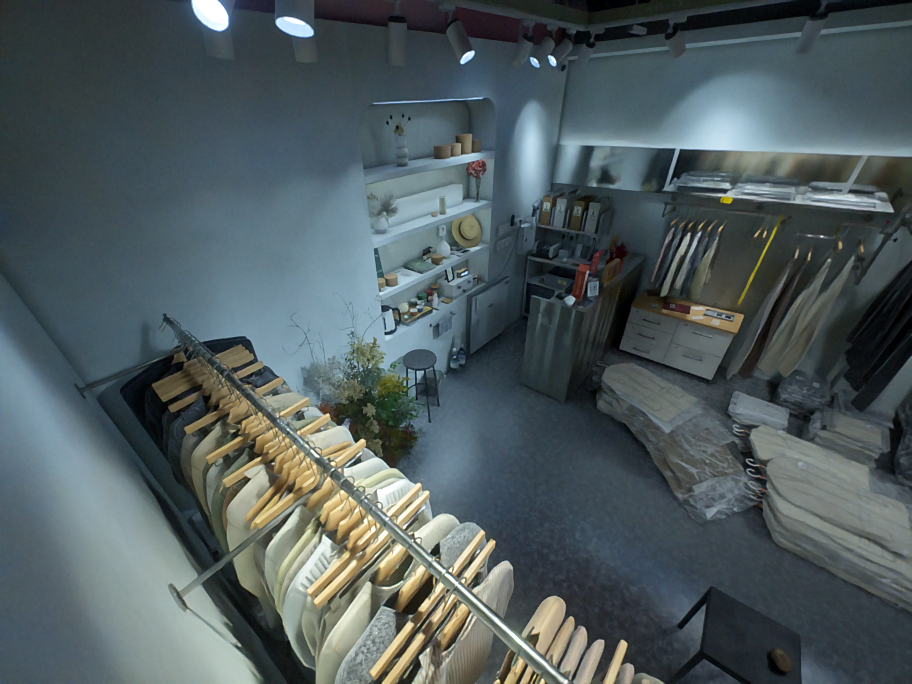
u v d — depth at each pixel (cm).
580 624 202.9
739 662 151.6
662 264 357.3
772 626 161.3
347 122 210.8
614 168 364.9
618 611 207.3
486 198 346.9
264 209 193.8
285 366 238.7
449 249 334.7
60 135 131.9
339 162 215.9
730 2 215.9
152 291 169.6
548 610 75.5
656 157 338.5
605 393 332.1
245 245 193.1
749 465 283.7
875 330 261.7
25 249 135.5
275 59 173.2
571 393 355.5
